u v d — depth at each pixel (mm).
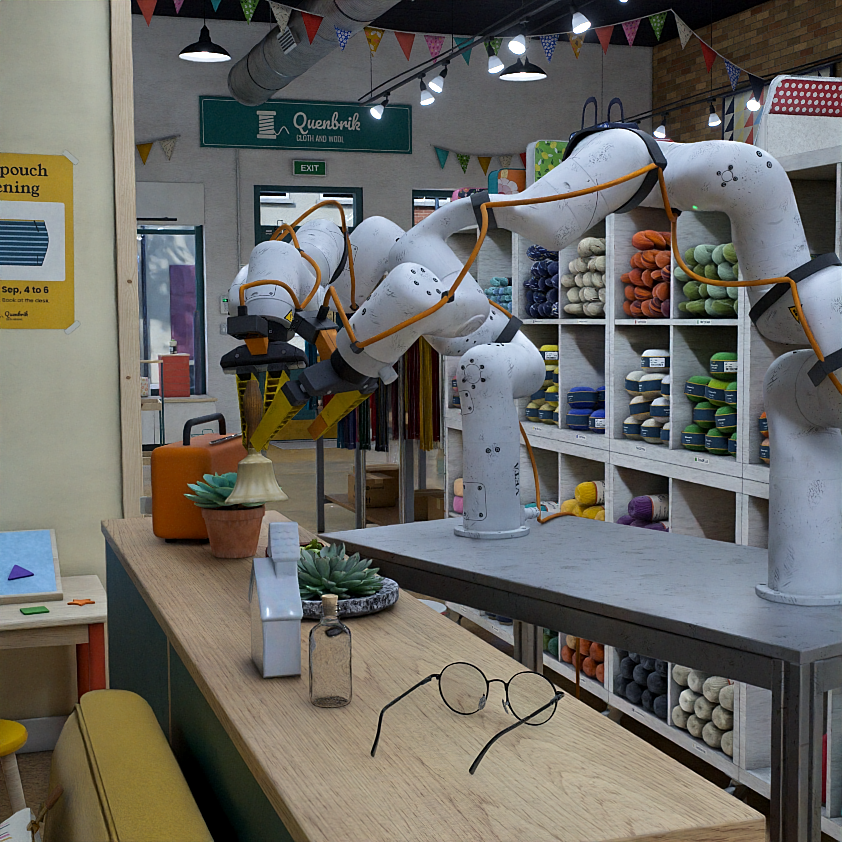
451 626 1536
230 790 1240
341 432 5593
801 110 3821
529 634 2457
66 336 3891
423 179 13900
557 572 1870
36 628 3402
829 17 11640
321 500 7888
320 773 1045
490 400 2146
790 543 1662
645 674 3831
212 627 1540
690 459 3532
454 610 5325
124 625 2098
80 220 3879
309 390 1580
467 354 2160
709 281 1604
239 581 1807
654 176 1583
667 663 3703
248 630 1524
